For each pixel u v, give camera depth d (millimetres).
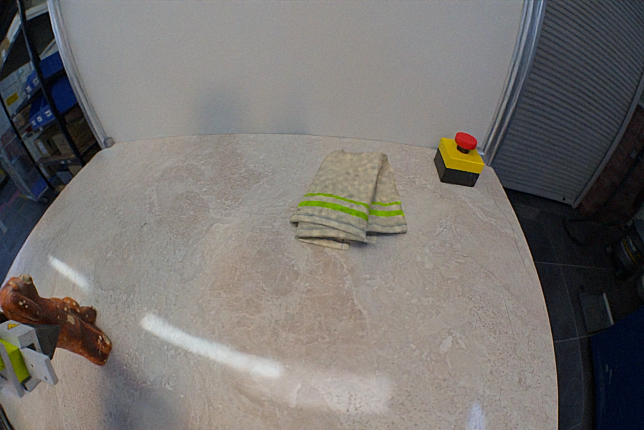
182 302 246
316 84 393
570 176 1156
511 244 287
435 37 283
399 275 268
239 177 394
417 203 345
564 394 519
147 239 309
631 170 695
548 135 1027
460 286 253
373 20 286
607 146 829
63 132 742
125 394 162
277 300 252
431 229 311
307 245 300
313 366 205
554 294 879
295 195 360
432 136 428
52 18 179
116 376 173
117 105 455
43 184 1504
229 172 405
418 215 329
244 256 290
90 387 153
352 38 316
